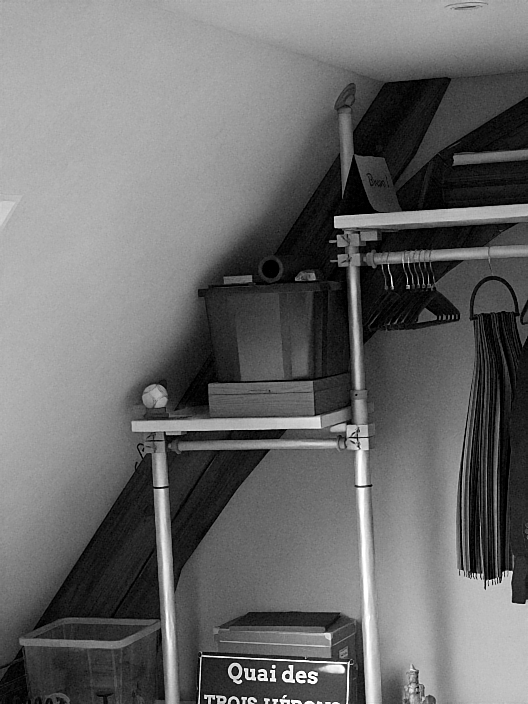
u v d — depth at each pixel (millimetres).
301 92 4371
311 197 4992
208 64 3763
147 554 5246
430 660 4991
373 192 4480
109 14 3224
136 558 5260
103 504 5195
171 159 3929
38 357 4011
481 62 4537
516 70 4758
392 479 5000
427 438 4955
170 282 4448
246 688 4934
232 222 4558
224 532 5199
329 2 3428
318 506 5087
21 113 3180
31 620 5331
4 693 5455
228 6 3414
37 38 3052
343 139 4661
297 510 5111
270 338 4547
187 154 3991
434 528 4964
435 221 4347
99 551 5304
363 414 4689
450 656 4969
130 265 4134
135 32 3364
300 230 5009
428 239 4882
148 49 3462
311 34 3863
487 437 4532
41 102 3219
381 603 5034
